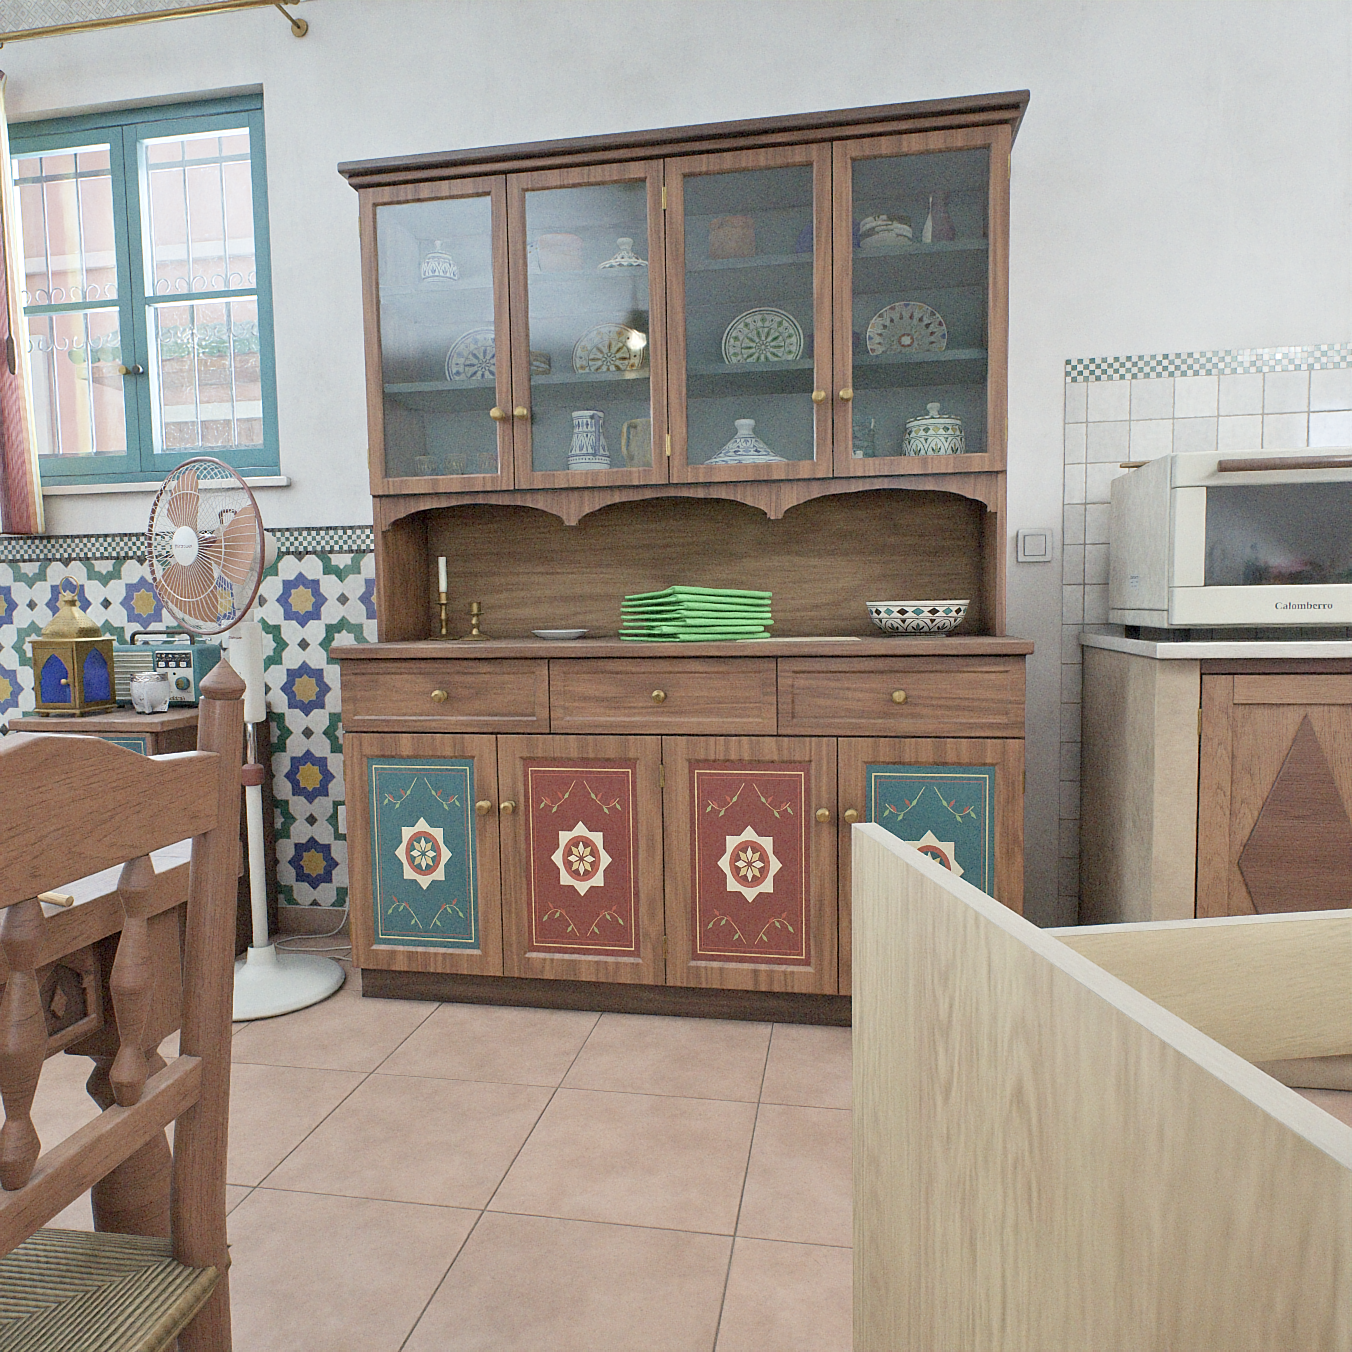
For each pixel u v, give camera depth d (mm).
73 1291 754
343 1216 1560
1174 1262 324
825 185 2198
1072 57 2369
